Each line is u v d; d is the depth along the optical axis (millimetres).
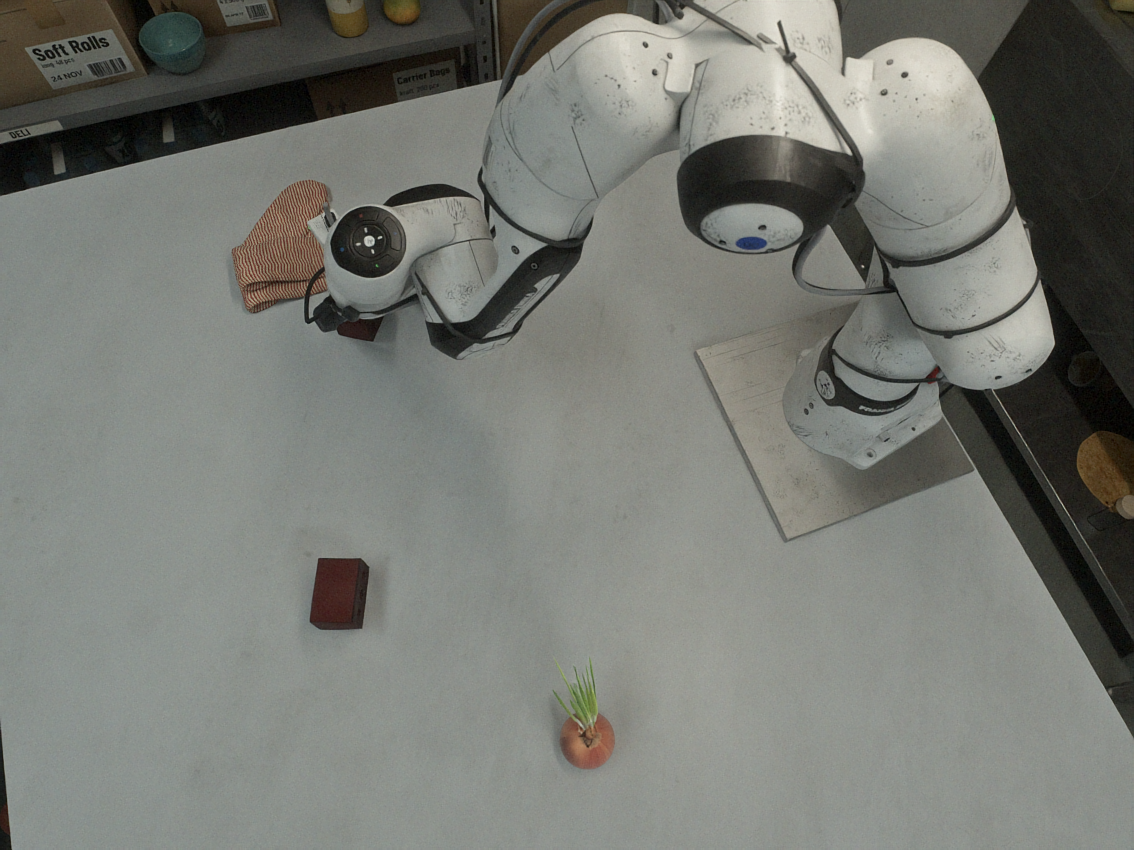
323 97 1867
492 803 818
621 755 845
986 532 978
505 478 970
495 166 586
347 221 700
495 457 981
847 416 922
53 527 910
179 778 808
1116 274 1339
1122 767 868
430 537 933
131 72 1510
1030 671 908
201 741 825
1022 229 616
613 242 1131
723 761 848
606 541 944
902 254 605
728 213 474
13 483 929
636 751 848
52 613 869
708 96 476
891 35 1784
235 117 2028
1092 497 1653
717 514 967
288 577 903
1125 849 832
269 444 970
